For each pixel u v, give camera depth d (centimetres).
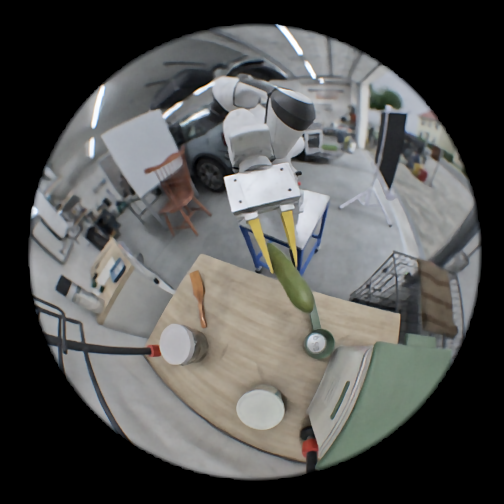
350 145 251.1
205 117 125.6
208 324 37.4
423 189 139.5
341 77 144.0
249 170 22.0
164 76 90.6
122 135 83.4
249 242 86.1
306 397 20.5
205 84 132.6
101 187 309.2
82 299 21.5
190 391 24.8
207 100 360.1
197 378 27.4
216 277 47.1
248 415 16.0
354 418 6.1
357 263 102.4
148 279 46.8
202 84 128.3
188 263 144.4
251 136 16.5
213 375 27.8
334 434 6.1
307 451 7.4
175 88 102.2
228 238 153.6
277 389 23.2
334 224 133.9
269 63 67.1
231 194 21.9
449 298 18.4
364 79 99.1
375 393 7.2
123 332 35.7
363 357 12.8
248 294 41.1
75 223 63.8
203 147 159.6
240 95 21.9
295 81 225.9
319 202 72.1
